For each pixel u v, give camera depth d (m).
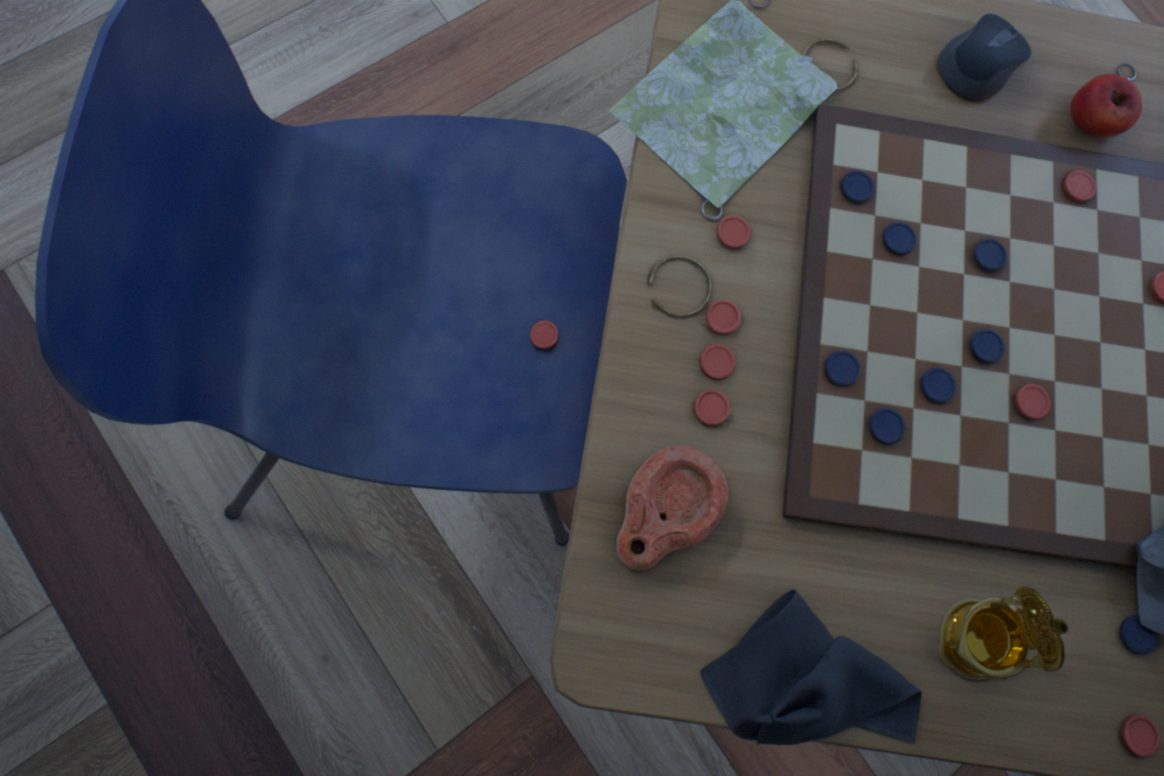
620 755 1.636
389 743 1.602
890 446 1.076
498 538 1.721
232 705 1.592
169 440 1.707
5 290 1.754
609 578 1.010
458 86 1.982
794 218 1.161
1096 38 1.293
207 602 1.635
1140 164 1.226
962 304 1.139
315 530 1.690
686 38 1.220
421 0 2.033
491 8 2.047
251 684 1.605
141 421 1.108
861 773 1.671
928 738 0.998
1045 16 1.294
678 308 1.109
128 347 1.098
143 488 1.678
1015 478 1.081
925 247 1.156
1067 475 1.089
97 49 1.051
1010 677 0.994
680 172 1.161
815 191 1.162
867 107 1.220
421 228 1.409
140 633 1.609
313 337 1.344
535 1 2.064
